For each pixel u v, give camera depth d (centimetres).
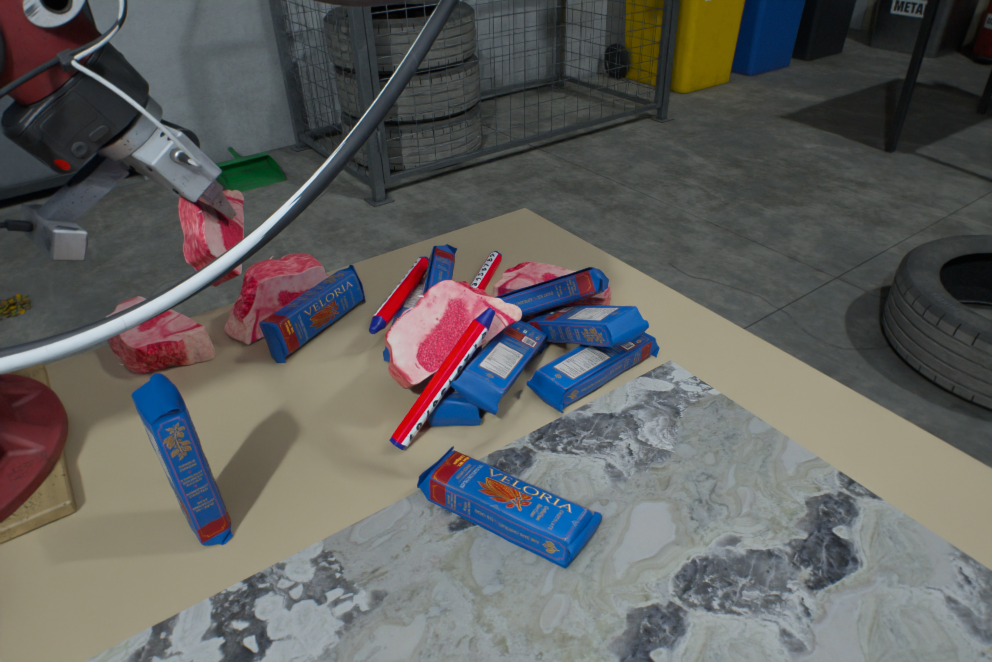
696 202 257.4
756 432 49.4
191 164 52.8
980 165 282.0
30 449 46.5
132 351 55.7
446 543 42.1
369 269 71.2
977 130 318.3
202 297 209.5
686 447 48.3
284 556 41.6
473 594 39.0
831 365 173.1
